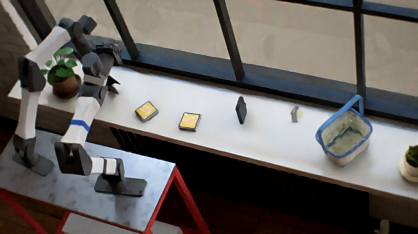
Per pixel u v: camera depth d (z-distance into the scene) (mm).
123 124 2525
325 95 2344
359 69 2113
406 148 2173
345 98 2316
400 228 2750
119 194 2291
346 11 1907
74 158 1925
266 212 3041
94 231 2819
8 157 2515
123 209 2249
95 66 2026
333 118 2043
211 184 2901
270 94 2450
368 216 2673
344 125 2233
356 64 2098
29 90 2276
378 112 2257
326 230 2913
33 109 2333
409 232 2747
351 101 2063
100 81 2040
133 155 2380
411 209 2590
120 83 2611
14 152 2523
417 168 2022
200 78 2568
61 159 1944
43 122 3485
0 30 2762
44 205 3356
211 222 3076
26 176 2436
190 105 2505
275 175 2522
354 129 2243
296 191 2558
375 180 2129
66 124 3369
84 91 2039
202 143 2384
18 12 2666
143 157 2365
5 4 2580
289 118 2362
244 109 2388
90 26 2414
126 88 2636
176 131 2445
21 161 2474
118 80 2673
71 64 2558
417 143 2174
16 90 2781
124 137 2821
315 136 2161
